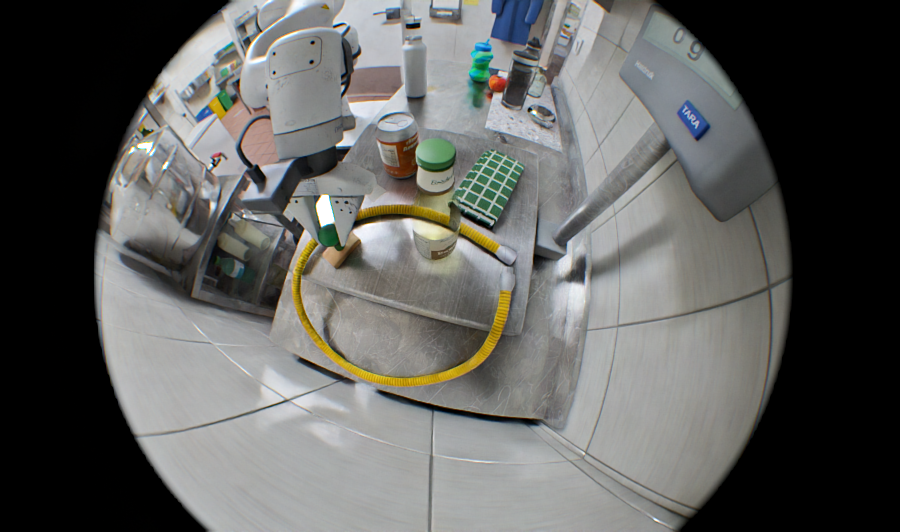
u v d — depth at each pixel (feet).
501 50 3.825
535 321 1.290
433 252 0.925
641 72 0.269
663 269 0.609
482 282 1.073
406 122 0.895
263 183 0.428
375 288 1.049
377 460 0.555
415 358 1.215
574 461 0.656
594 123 1.248
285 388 0.819
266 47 0.319
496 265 1.099
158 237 0.645
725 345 0.220
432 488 0.464
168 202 0.651
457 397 1.159
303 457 0.407
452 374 1.090
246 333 1.299
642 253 0.764
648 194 0.723
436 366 1.206
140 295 0.365
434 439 0.853
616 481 0.414
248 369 0.773
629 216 0.887
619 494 0.299
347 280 1.054
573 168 1.535
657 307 0.611
